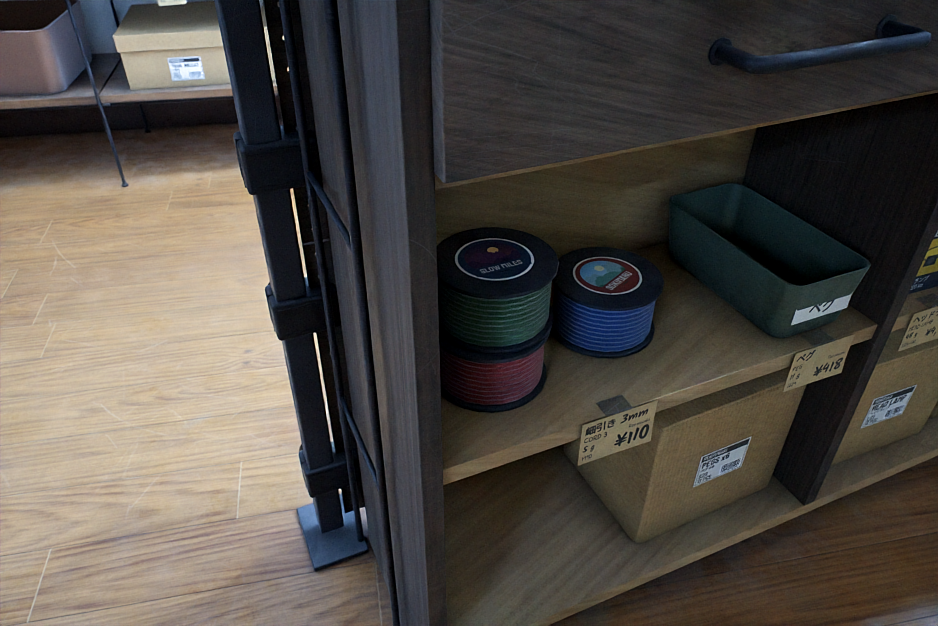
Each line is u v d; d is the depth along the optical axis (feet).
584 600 2.470
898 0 1.436
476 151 1.221
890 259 2.191
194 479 3.250
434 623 2.133
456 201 2.203
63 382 3.771
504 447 1.847
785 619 2.725
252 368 3.874
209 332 4.127
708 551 2.667
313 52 1.704
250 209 5.334
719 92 1.374
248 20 1.757
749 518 2.754
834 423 2.556
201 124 6.653
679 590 2.820
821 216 2.391
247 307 4.328
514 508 2.783
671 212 2.486
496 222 2.313
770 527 2.783
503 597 2.476
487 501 2.809
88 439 3.444
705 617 2.729
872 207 2.205
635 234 2.609
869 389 2.723
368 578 2.850
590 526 2.718
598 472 2.767
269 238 2.104
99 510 3.108
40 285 4.500
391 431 1.945
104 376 3.812
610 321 2.075
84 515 3.086
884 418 2.908
